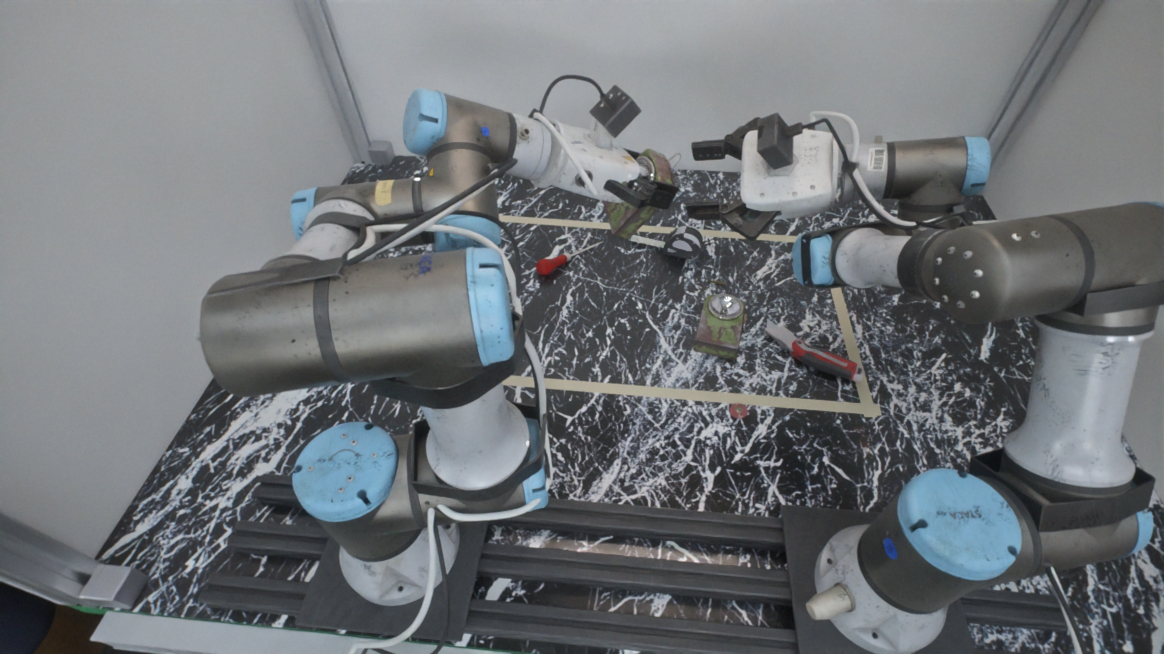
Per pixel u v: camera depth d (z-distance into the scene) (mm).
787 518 677
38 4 580
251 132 906
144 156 715
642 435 792
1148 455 749
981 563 443
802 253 632
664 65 1052
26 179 580
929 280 465
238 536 671
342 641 628
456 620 605
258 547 663
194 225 803
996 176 1111
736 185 1177
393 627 601
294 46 1000
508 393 839
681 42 1019
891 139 1121
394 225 474
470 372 365
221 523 712
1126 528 482
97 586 629
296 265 345
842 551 606
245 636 631
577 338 908
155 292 745
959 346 895
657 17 991
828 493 736
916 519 468
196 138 796
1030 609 621
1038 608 622
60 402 630
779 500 730
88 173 644
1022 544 470
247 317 316
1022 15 937
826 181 627
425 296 327
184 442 787
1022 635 627
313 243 416
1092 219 416
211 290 324
